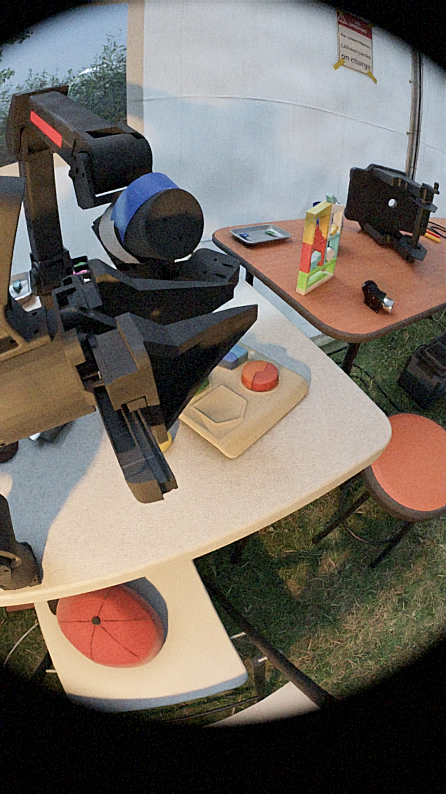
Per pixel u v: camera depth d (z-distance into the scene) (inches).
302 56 28.11
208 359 7.16
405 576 31.85
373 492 26.27
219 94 29.25
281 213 43.21
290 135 35.86
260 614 31.08
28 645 24.52
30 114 12.51
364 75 31.52
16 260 31.84
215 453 16.52
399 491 25.10
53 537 12.60
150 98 26.95
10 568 8.66
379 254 35.90
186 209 10.64
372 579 32.84
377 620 27.88
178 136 31.24
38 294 22.87
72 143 10.93
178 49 23.82
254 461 16.14
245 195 39.38
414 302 27.89
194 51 24.50
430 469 26.30
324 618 29.66
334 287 29.01
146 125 28.93
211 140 32.90
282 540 38.93
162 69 25.03
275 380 18.68
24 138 14.35
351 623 28.39
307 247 25.08
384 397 57.52
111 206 11.48
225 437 16.27
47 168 16.96
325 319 25.18
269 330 24.01
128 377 4.94
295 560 36.57
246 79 28.86
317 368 21.10
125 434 5.24
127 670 14.49
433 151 46.32
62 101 12.13
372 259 34.53
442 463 26.60
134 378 5.01
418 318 26.40
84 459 15.99
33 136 14.69
